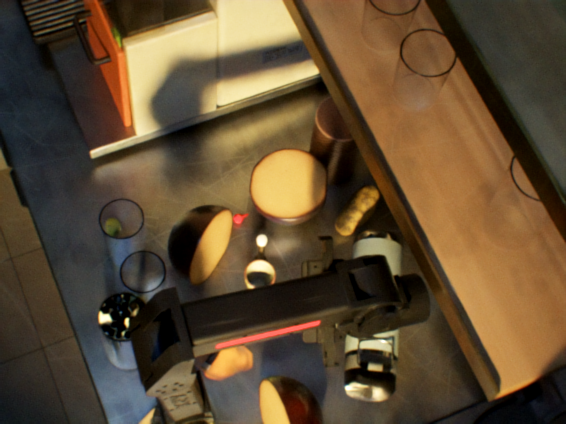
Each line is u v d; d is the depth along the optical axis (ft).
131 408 5.039
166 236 5.438
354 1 4.076
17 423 7.890
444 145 3.828
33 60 5.834
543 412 4.620
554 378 4.476
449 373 5.236
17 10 5.968
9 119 5.663
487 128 3.873
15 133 5.629
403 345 5.281
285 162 5.438
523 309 3.574
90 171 5.566
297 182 5.375
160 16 4.829
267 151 5.699
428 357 5.263
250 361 5.181
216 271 5.376
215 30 4.928
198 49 5.012
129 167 5.594
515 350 3.508
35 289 8.355
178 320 3.643
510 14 2.804
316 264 4.406
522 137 2.629
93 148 5.461
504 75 2.719
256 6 4.894
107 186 5.536
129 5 4.843
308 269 4.421
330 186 5.636
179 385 3.846
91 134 5.495
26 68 5.808
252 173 5.420
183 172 5.605
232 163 5.651
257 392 5.120
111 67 5.253
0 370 8.053
